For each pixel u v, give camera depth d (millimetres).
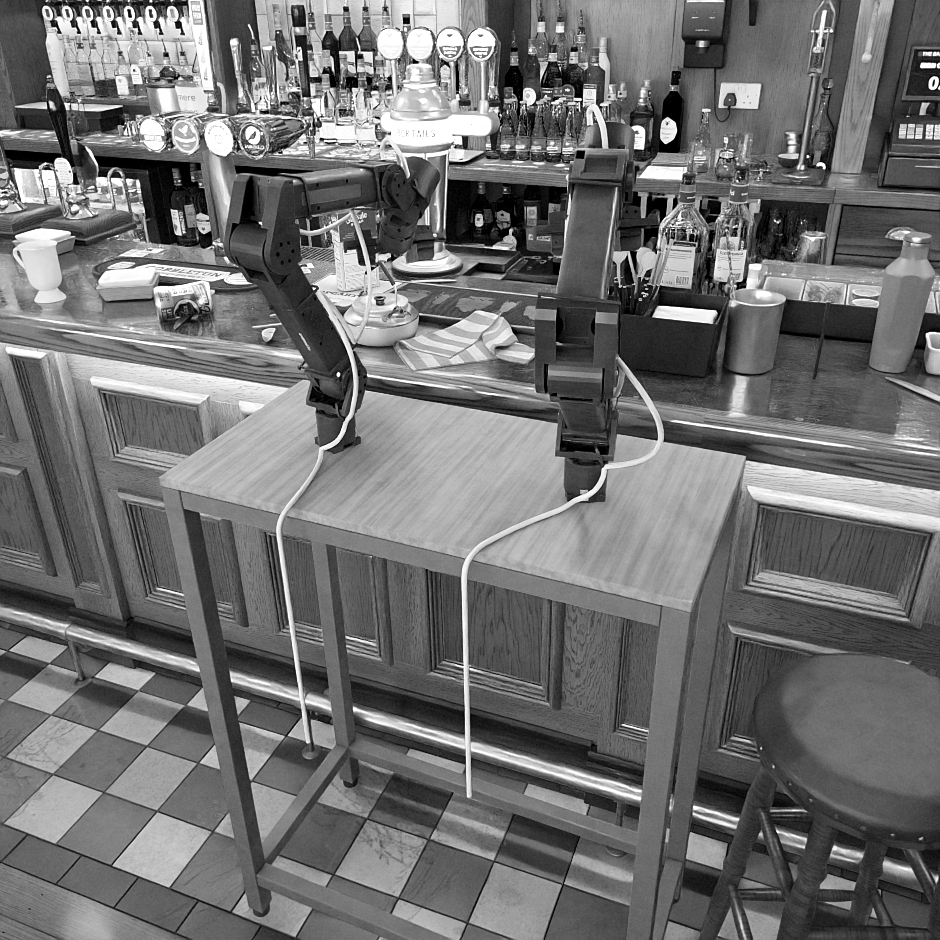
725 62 3434
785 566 1669
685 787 1687
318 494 1297
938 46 2969
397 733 2038
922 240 1510
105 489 2274
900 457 1382
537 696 2023
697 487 1293
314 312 1274
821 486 1560
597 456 1235
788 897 1305
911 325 1566
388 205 1345
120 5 4224
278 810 2076
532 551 1161
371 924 1681
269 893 1838
